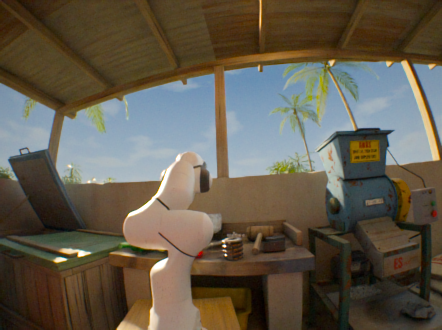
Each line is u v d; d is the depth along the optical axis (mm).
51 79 1557
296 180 1428
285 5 1281
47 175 1176
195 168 790
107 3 1013
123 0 1026
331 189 1089
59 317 510
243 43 1705
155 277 422
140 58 1688
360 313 663
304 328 1050
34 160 1124
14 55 1069
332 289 1224
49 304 525
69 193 1629
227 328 467
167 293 409
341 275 697
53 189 1233
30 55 1161
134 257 733
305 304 1224
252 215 1413
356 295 834
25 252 569
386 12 1209
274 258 700
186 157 823
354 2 1171
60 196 1258
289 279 697
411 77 1542
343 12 1303
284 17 1402
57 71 1482
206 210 1457
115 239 1135
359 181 931
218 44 1701
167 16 1278
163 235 440
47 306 524
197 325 432
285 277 701
